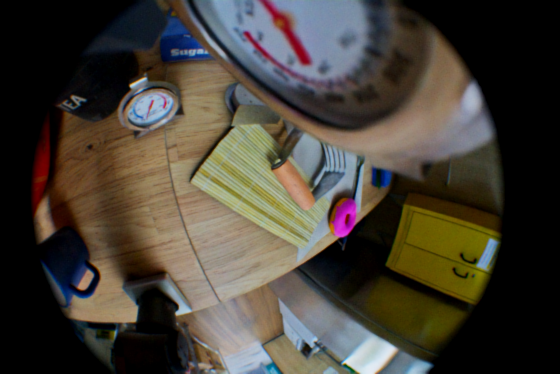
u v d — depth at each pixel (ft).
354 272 2.366
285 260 0.887
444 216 0.984
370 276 2.115
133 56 0.173
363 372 0.868
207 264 0.613
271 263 0.827
